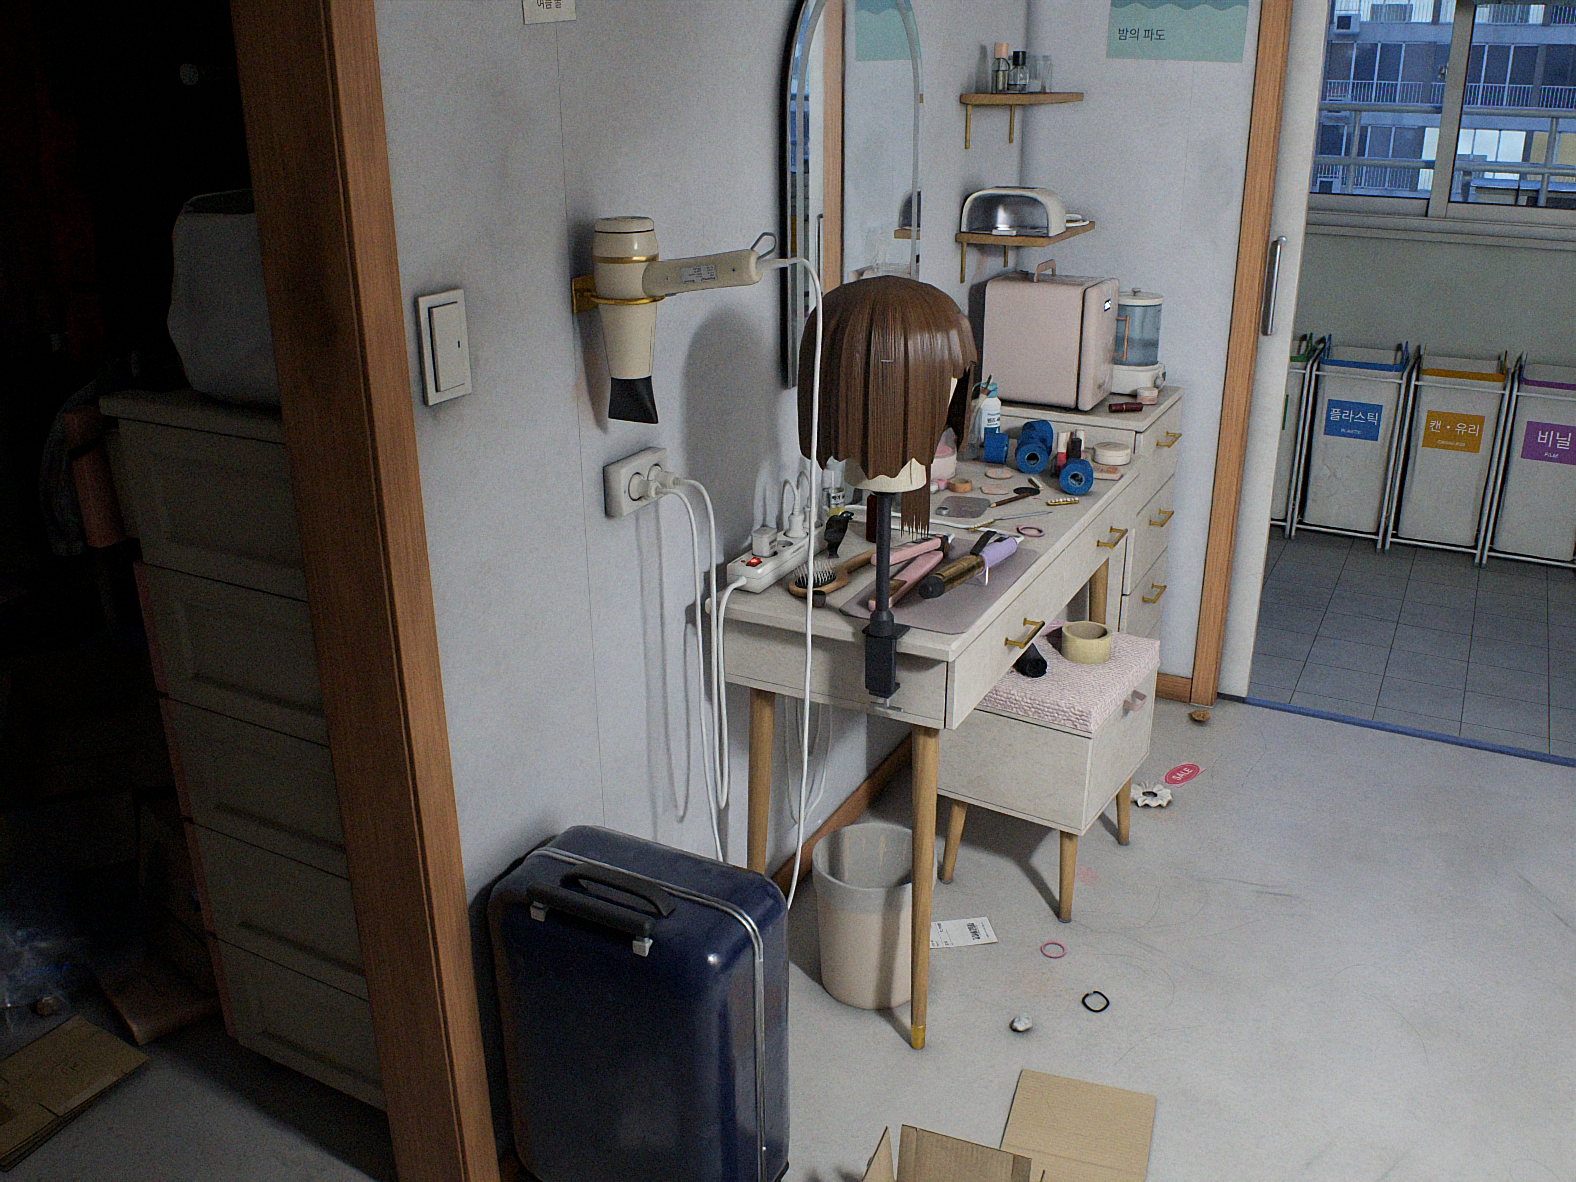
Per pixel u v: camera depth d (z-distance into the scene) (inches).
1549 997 89.45
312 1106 81.03
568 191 65.54
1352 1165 75.93
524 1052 68.31
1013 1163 68.33
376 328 55.21
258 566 67.23
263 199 54.73
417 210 56.72
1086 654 98.21
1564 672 138.18
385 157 54.00
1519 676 137.39
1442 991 90.38
